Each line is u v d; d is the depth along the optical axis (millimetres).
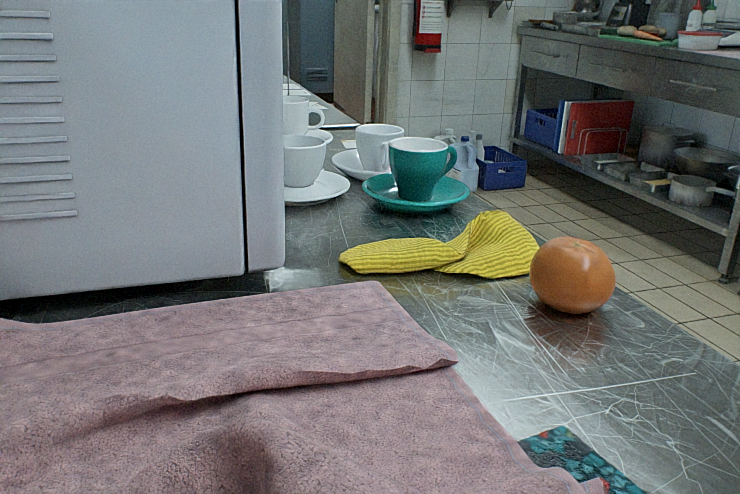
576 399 405
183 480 290
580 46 3296
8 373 402
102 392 387
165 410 366
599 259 490
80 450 336
